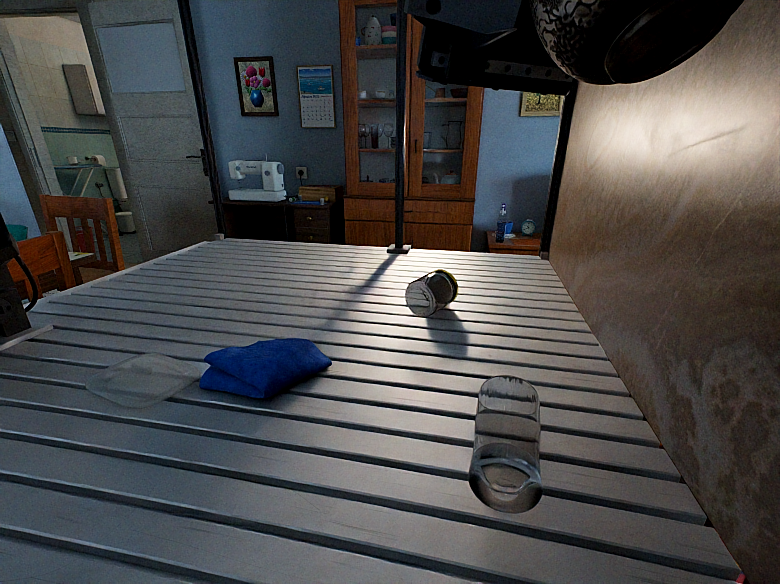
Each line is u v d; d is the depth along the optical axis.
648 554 0.293
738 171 0.315
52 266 1.088
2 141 1.851
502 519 0.314
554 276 0.880
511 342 0.589
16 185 1.915
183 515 0.331
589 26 0.146
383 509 0.321
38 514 0.321
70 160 4.407
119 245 1.793
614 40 0.148
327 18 2.592
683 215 0.388
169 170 3.064
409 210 2.531
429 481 0.348
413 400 0.456
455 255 1.044
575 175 0.809
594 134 0.704
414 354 0.554
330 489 0.343
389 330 0.625
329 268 0.934
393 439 0.396
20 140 3.405
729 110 0.334
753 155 0.301
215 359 0.472
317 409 0.440
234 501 0.329
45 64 4.323
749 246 0.296
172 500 0.331
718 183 0.339
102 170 5.027
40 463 0.370
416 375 0.504
